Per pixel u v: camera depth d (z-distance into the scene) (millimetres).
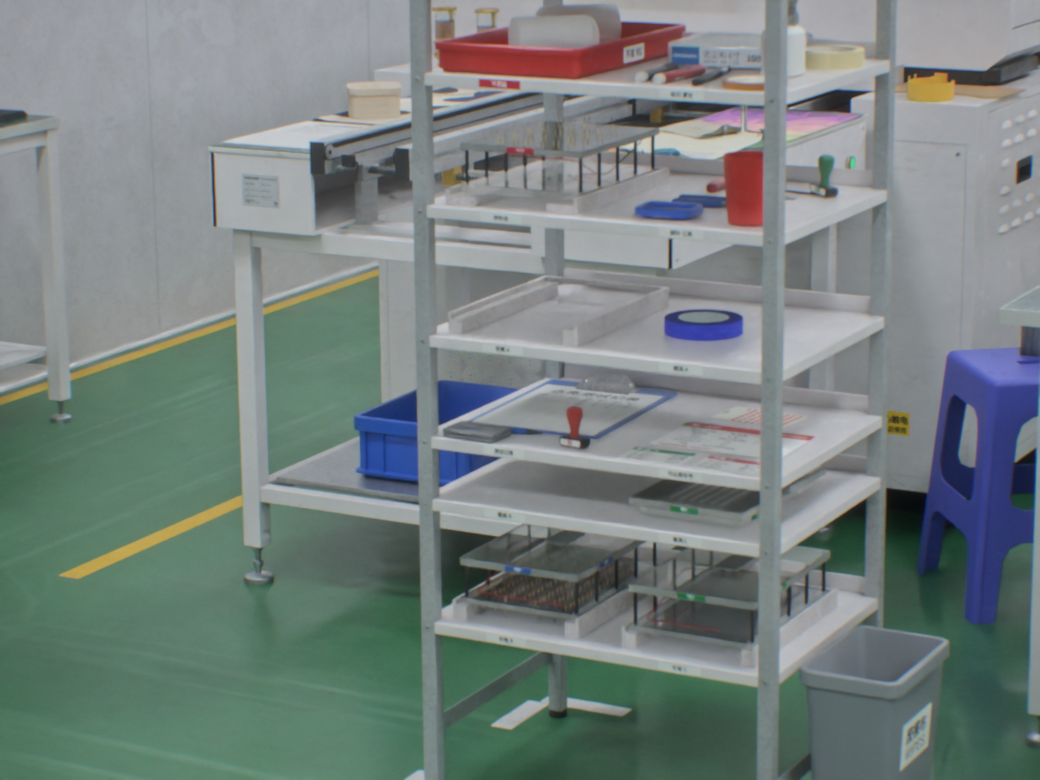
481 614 4415
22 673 5068
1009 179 5826
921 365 5783
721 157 5156
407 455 5482
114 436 6724
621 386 4566
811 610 4330
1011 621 5296
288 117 8257
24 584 5587
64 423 6853
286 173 5293
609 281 4494
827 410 4442
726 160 4008
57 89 7274
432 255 4248
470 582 5569
